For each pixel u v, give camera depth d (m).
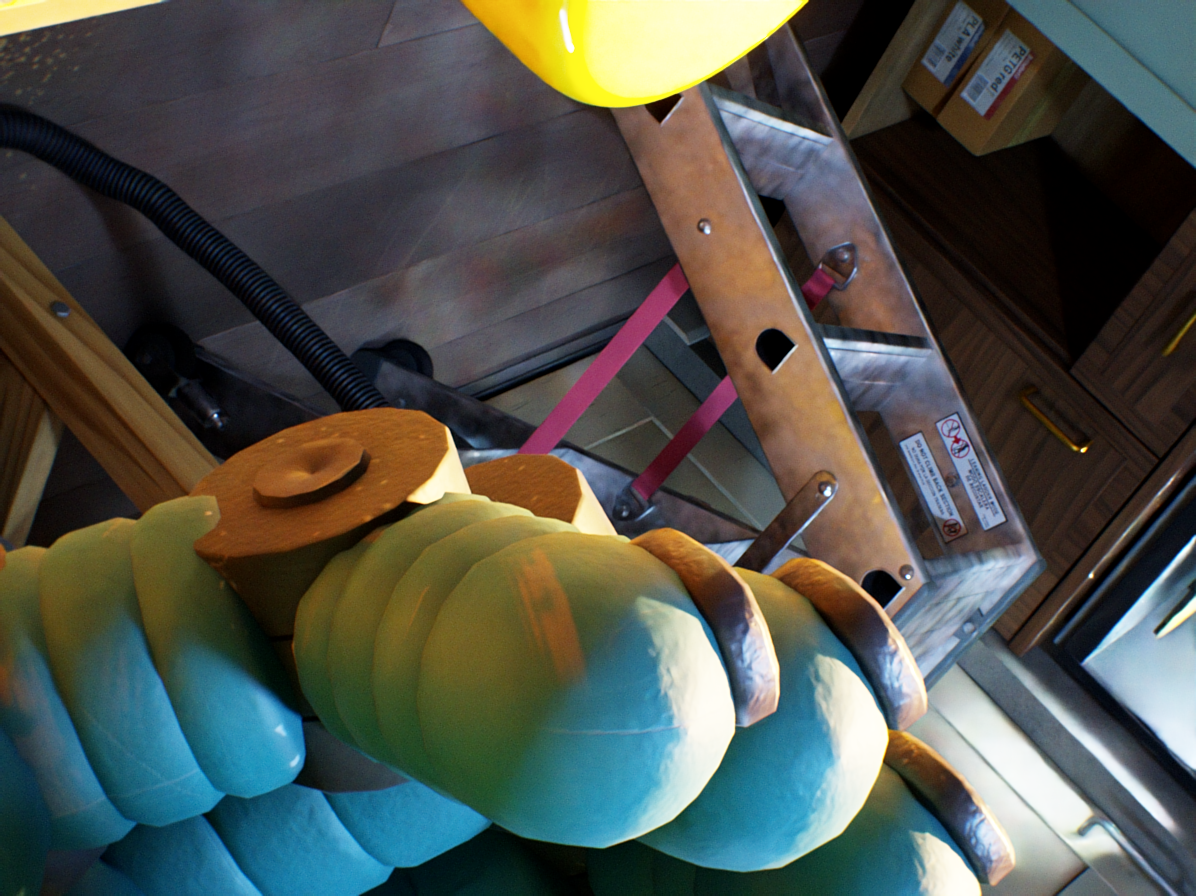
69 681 0.092
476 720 0.083
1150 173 3.079
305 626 0.092
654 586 0.085
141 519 0.097
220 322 2.389
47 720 0.092
